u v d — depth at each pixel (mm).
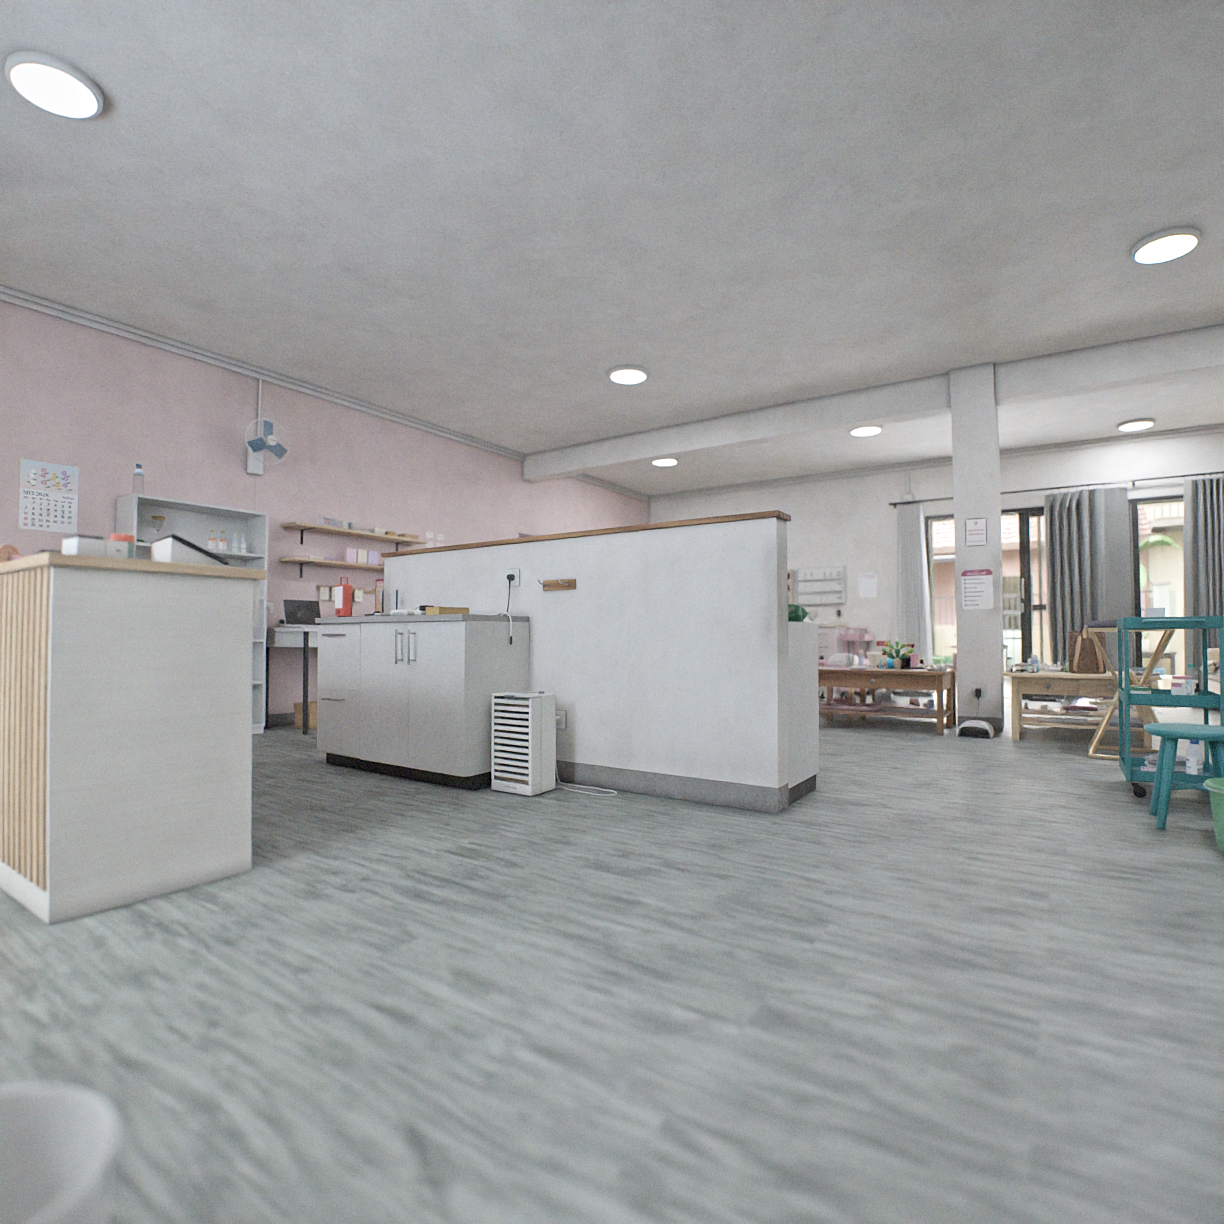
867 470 8178
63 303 4006
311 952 1463
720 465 8093
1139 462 6679
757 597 2726
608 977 1368
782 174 2946
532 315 4291
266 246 3474
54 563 1586
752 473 8485
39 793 1585
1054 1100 971
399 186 3020
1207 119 2527
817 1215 781
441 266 3703
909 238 3418
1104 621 3777
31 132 2595
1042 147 2731
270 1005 1244
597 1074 1055
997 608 4920
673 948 1498
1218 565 6238
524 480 7660
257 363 4996
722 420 6268
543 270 3754
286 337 4565
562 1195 814
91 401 4195
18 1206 571
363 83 2428
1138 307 4075
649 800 2880
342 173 2923
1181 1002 1225
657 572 2989
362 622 3427
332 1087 1014
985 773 3398
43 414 3982
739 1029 1179
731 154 2822
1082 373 4700
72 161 2777
